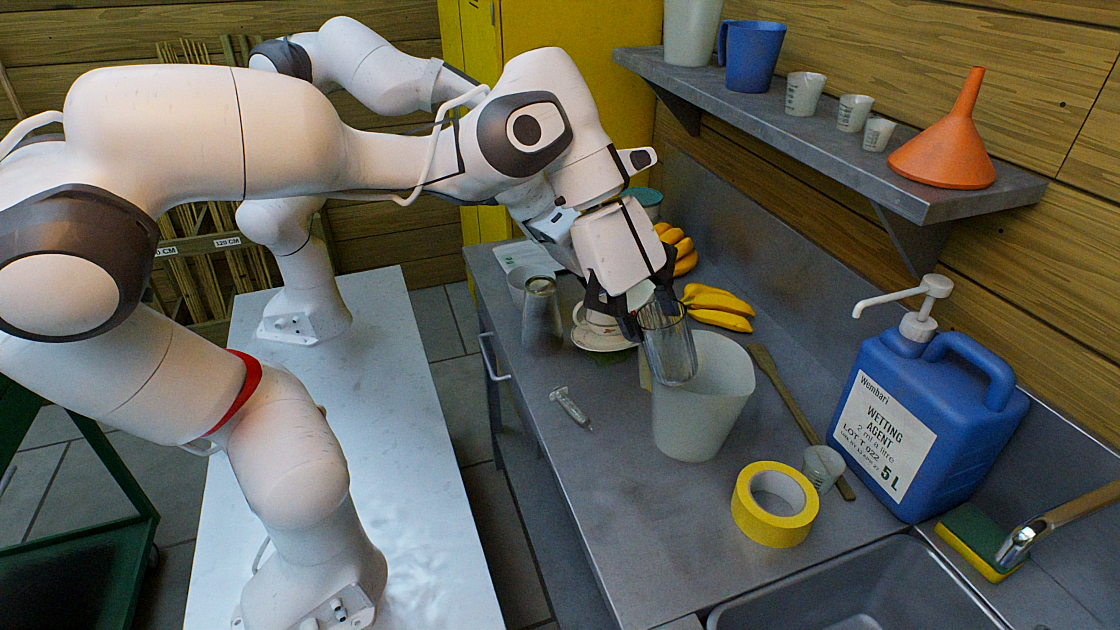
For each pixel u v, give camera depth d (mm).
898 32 845
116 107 395
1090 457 689
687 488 885
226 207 2280
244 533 934
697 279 1383
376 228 2668
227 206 2364
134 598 1444
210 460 1059
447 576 877
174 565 1681
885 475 834
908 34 830
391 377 1251
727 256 1371
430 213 2720
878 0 866
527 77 606
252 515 963
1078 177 661
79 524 1791
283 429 618
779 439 966
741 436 972
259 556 802
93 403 485
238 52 2107
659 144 1622
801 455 938
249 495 593
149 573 1621
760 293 1273
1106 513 683
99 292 391
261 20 2076
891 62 866
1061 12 646
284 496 577
